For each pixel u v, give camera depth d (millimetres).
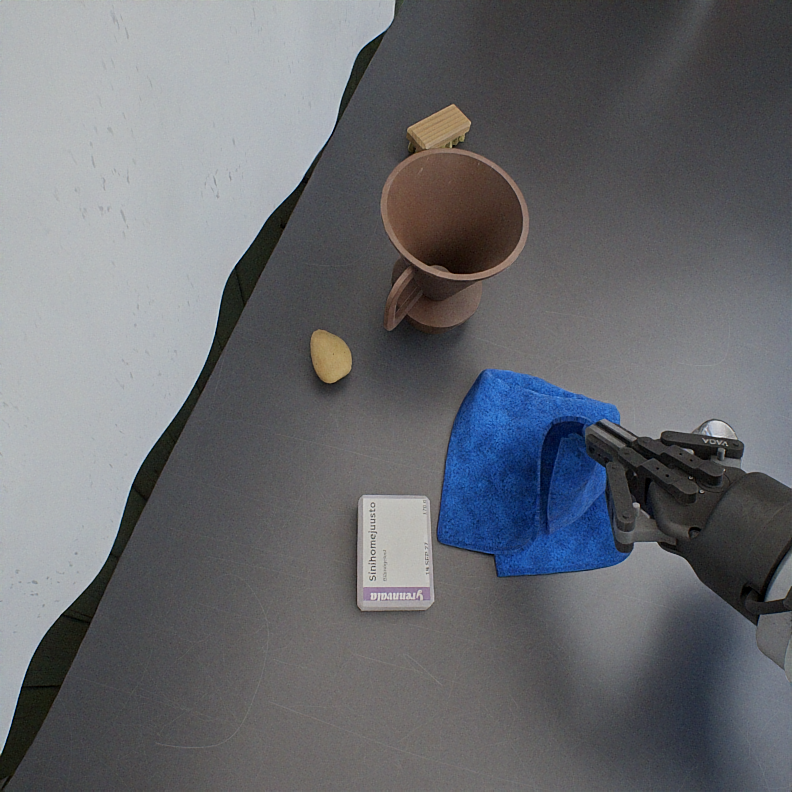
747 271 675
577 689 471
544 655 480
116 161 326
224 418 539
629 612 500
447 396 569
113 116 310
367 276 619
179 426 855
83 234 326
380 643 473
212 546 491
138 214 367
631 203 699
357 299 606
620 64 814
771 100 813
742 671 487
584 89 780
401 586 461
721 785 451
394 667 466
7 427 318
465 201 548
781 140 780
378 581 461
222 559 488
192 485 511
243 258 904
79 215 316
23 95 251
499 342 600
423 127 675
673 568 520
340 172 675
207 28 404
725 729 467
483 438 535
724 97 808
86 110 287
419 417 557
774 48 861
